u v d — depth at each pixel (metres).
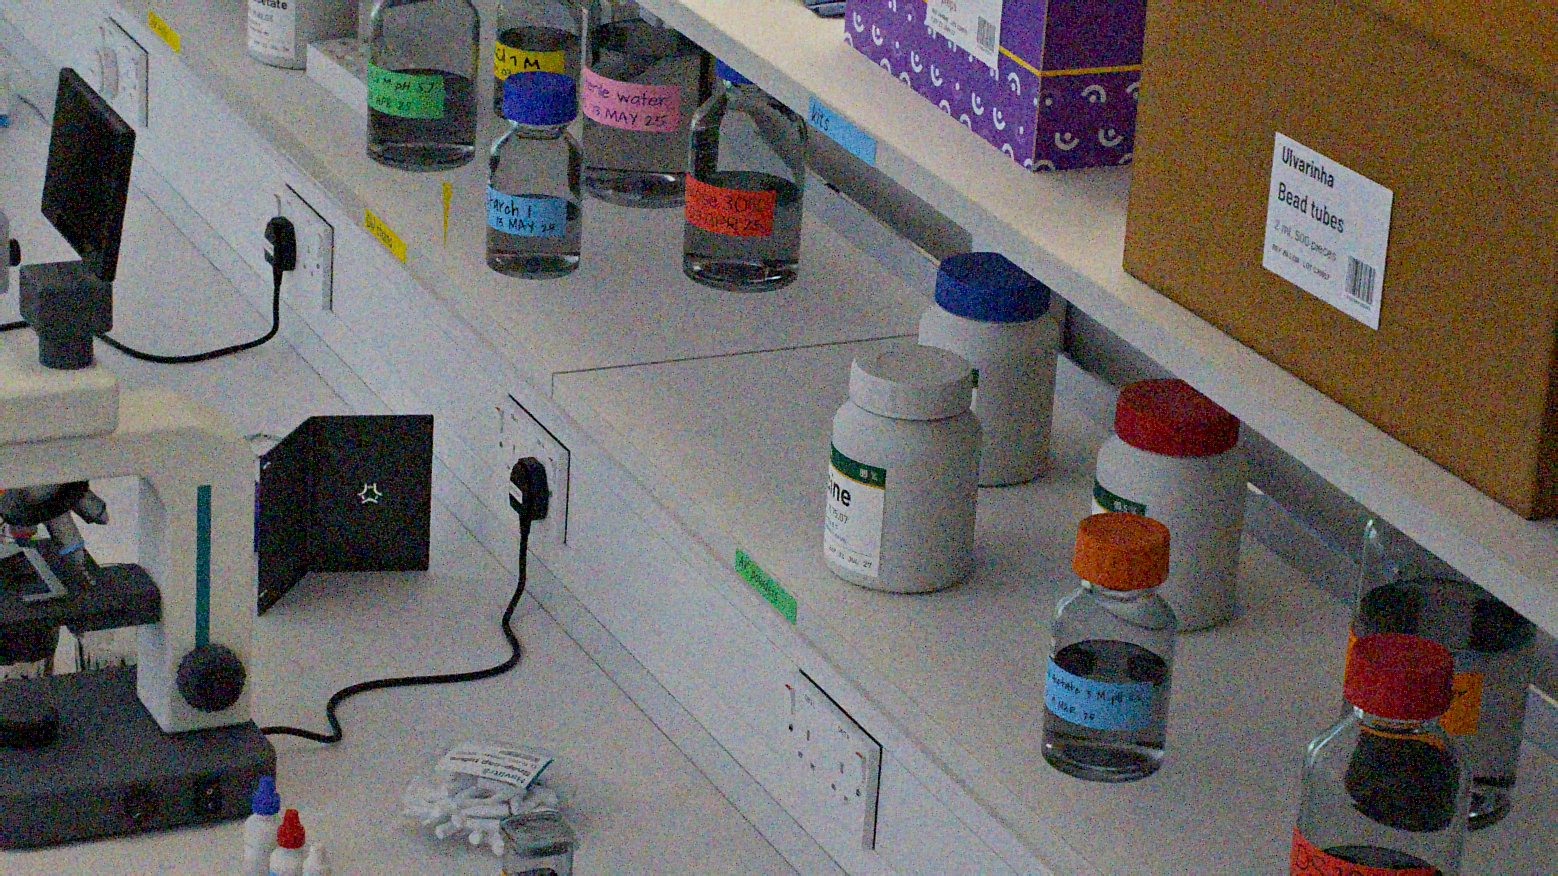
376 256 4.085
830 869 3.359
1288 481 2.832
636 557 3.655
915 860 3.219
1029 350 2.762
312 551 3.902
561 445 3.906
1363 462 2.016
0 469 3.310
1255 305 2.140
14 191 4.850
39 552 3.448
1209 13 2.145
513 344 3.001
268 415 4.261
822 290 3.129
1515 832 2.368
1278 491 2.845
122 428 3.346
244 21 3.680
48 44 5.171
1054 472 2.824
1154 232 2.217
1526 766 2.448
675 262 3.167
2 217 4.020
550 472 3.781
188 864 3.368
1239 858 2.319
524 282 3.107
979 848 3.119
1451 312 1.992
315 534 3.897
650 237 3.216
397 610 3.842
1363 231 2.046
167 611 3.418
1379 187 2.030
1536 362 1.938
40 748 3.426
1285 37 2.087
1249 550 2.720
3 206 4.800
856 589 2.626
